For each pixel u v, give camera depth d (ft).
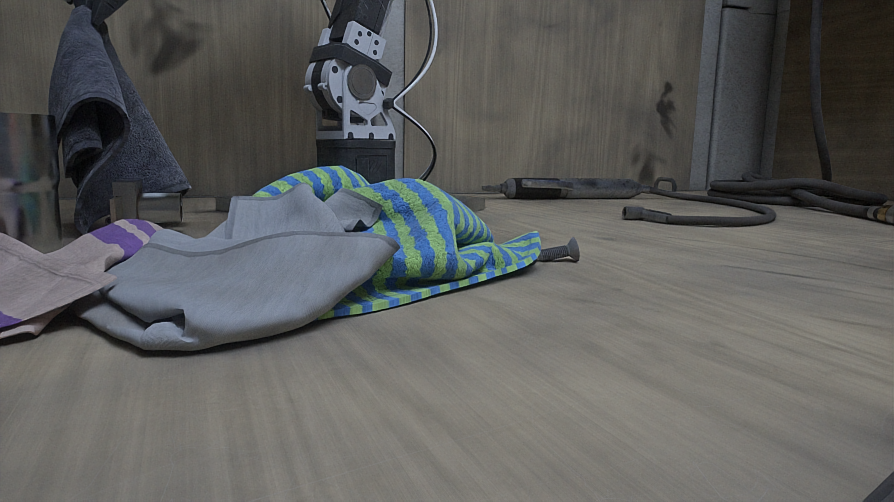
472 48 3.725
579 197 3.492
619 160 4.279
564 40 3.957
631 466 0.577
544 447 0.610
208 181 3.276
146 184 1.941
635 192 3.550
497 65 3.806
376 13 2.492
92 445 0.596
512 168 3.966
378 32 2.511
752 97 4.653
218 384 0.751
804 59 4.390
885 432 0.658
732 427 0.662
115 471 0.551
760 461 0.591
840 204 2.924
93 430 0.627
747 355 0.895
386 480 0.545
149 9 3.040
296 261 1.018
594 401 0.723
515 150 3.953
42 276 1.133
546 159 4.052
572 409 0.699
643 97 4.268
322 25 3.368
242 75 3.254
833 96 4.207
